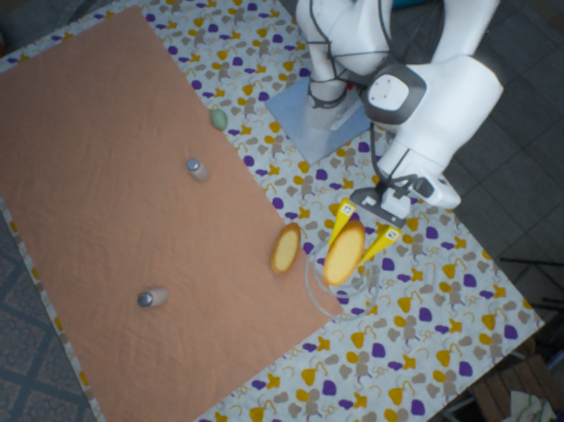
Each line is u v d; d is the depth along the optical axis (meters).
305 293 0.827
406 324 0.807
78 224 0.875
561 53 2.064
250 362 0.786
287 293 0.827
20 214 0.883
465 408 1.561
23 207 0.888
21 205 0.890
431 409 0.759
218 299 0.824
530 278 1.713
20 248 0.861
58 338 0.800
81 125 0.950
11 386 0.620
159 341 0.800
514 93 1.993
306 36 0.638
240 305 0.820
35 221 0.878
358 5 0.534
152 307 0.820
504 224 1.787
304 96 0.943
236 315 0.814
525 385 1.003
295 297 0.824
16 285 0.779
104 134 0.943
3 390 0.602
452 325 0.806
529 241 1.762
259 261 0.848
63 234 0.869
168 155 0.925
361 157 0.921
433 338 0.799
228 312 0.816
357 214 0.879
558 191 1.833
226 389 0.772
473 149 1.901
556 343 1.632
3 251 0.807
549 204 1.814
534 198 1.823
